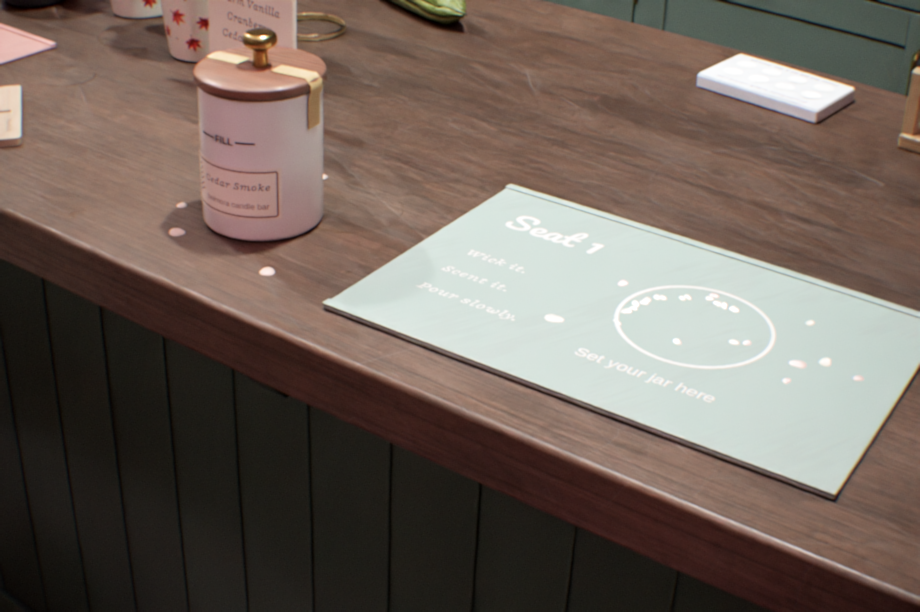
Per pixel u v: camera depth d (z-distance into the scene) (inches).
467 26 47.62
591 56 45.35
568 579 42.14
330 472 47.14
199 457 51.53
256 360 29.67
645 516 24.78
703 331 29.38
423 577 46.39
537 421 26.35
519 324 29.35
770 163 38.02
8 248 34.05
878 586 22.32
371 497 46.36
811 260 32.83
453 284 30.80
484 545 43.94
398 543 46.47
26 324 55.49
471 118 39.95
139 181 35.30
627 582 40.84
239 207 31.96
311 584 50.26
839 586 22.76
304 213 32.59
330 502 47.80
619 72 44.07
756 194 36.10
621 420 26.40
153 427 52.63
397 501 45.64
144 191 34.77
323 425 46.38
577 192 35.69
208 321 30.16
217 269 31.23
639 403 26.82
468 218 33.80
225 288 30.46
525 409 26.70
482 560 44.28
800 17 88.72
